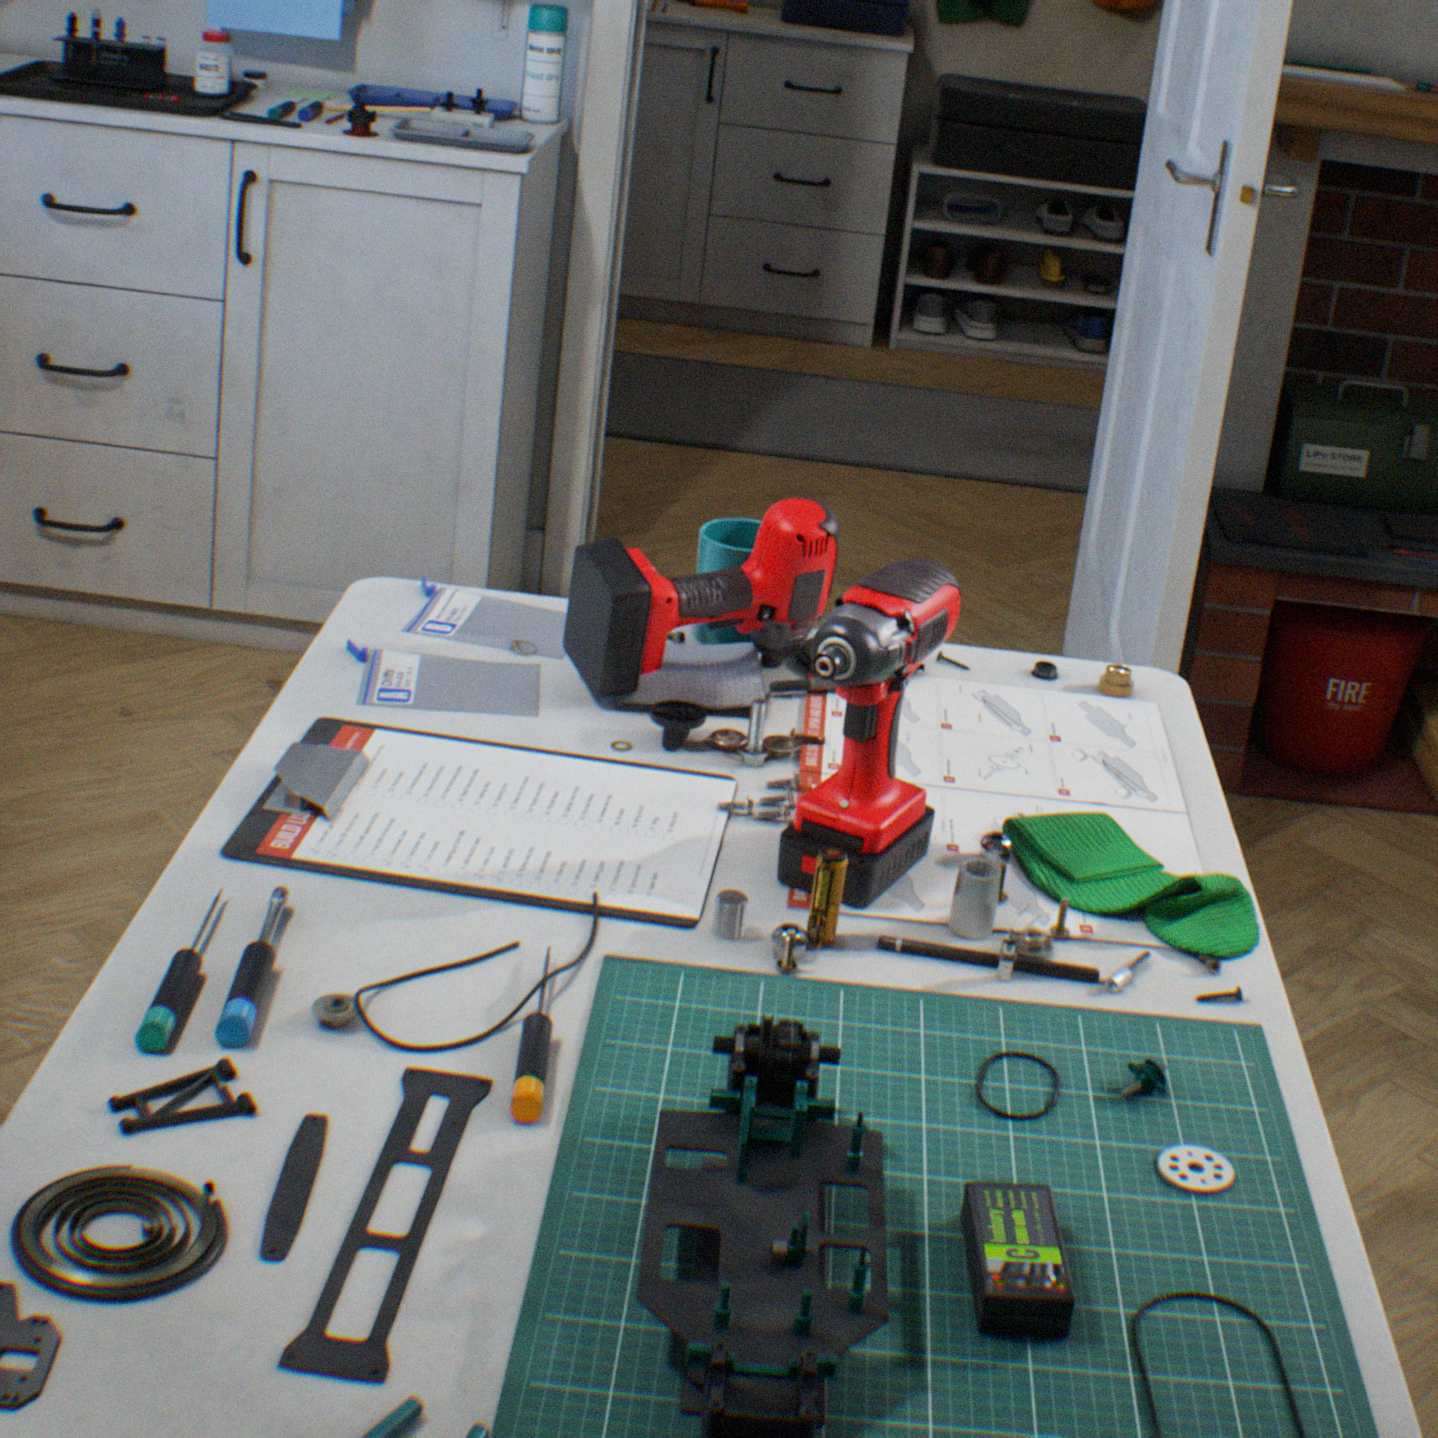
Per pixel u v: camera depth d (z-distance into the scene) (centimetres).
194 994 127.9
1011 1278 108.2
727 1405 95.4
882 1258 107.2
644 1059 127.5
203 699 333.0
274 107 335.8
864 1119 124.5
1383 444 358.8
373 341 337.9
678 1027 131.3
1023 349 590.4
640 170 573.7
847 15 571.8
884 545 440.1
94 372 333.9
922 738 176.1
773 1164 113.6
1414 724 369.2
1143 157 367.8
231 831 147.4
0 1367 95.3
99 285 335.9
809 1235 108.2
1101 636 348.4
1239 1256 116.0
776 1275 104.9
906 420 524.8
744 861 153.2
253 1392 96.9
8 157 329.4
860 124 569.8
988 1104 126.9
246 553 346.1
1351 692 349.5
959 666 191.8
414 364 338.8
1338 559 334.4
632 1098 123.6
